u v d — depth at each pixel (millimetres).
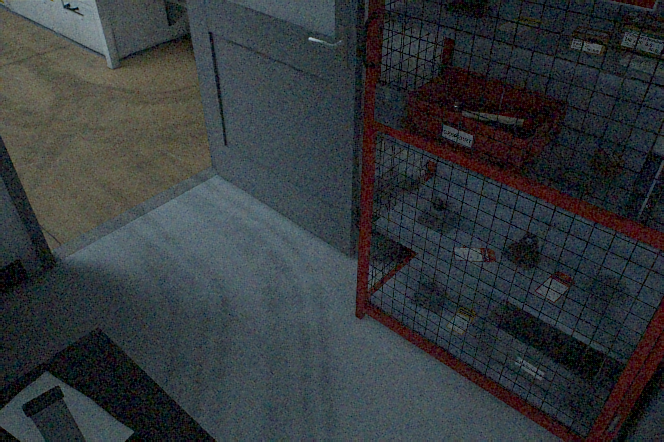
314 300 2372
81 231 2728
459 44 1886
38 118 3622
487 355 1838
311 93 2240
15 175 2217
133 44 4413
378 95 1589
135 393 1014
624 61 1230
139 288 2426
